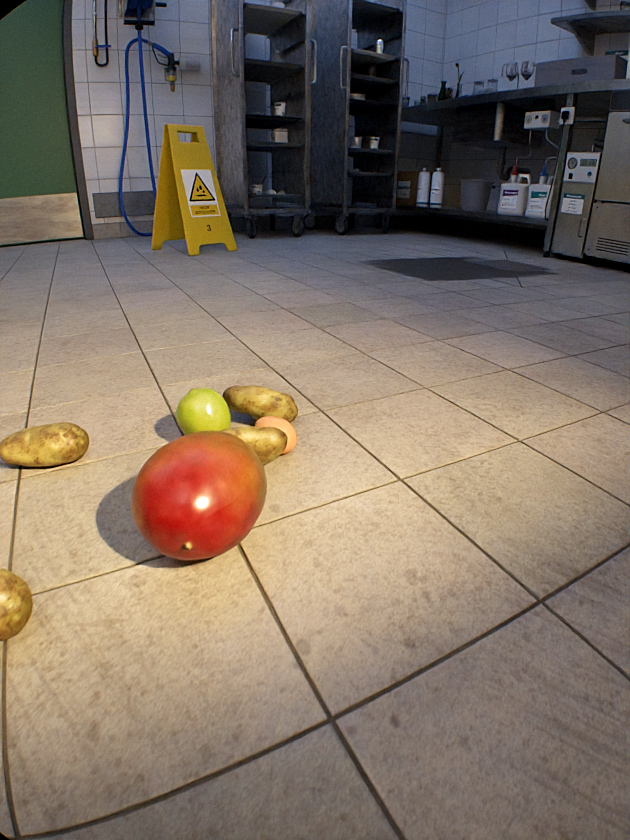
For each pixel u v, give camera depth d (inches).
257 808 8.98
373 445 22.95
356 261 79.87
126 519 17.45
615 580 15.02
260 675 11.92
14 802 8.34
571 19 87.41
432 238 123.69
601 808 8.69
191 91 109.92
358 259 82.19
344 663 12.33
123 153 105.79
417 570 15.50
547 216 96.30
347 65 101.93
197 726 10.58
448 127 144.16
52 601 13.71
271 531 17.09
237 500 14.41
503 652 12.63
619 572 15.35
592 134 103.45
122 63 99.45
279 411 23.28
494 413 26.55
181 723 10.62
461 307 50.39
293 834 8.53
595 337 41.75
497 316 47.28
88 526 16.99
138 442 22.69
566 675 11.89
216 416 21.24
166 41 101.59
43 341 37.23
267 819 8.78
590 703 11.10
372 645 12.86
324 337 39.15
